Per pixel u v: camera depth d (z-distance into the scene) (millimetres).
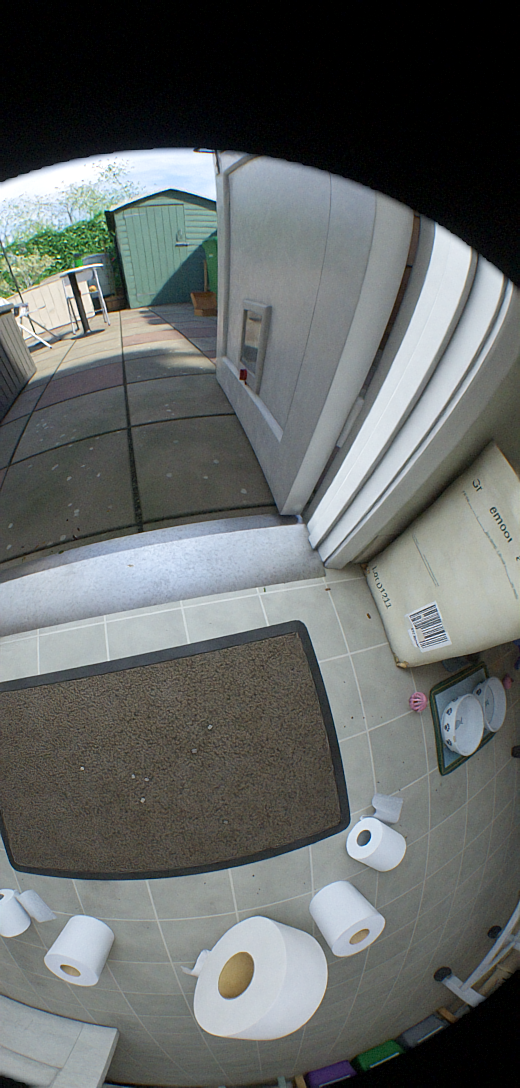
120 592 453
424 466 183
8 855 318
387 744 345
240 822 329
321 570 447
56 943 197
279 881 290
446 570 243
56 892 297
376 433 208
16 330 679
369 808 314
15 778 366
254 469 547
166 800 348
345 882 266
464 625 223
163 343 994
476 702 300
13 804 350
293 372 281
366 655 397
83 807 349
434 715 342
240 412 569
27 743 385
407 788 312
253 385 431
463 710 327
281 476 430
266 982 115
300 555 454
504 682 320
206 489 531
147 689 403
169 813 341
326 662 400
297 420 311
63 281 918
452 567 232
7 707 406
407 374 120
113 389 761
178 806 344
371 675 385
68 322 2018
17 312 900
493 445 107
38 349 1427
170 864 312
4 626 455
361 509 302
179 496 529
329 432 277
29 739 387
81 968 160
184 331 1110
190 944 253
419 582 302
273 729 370
